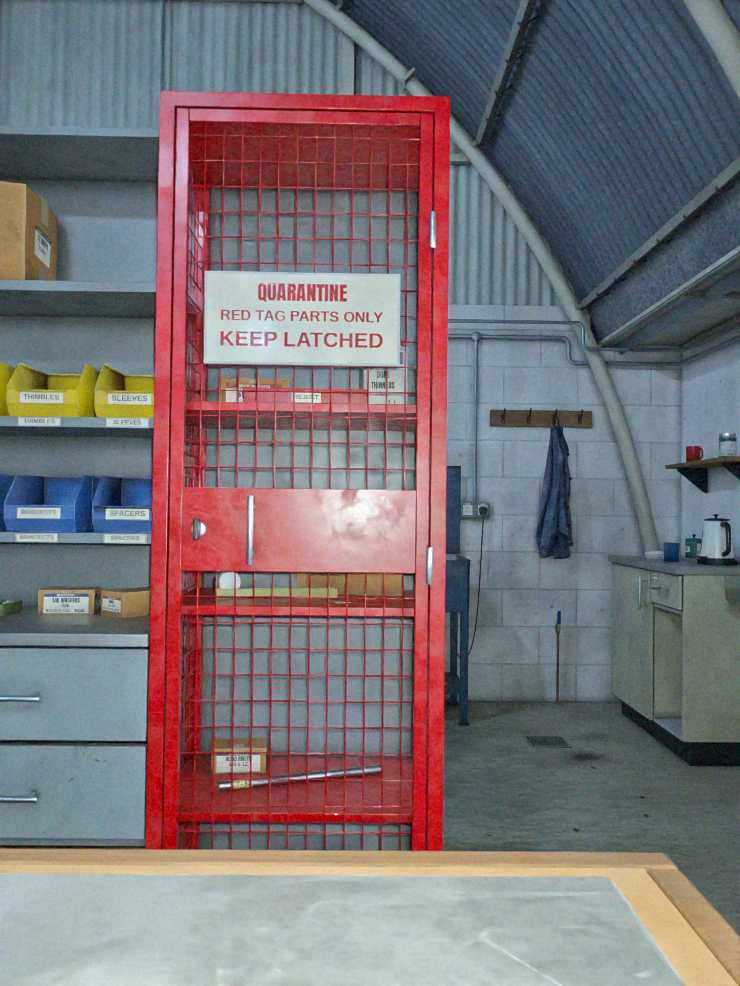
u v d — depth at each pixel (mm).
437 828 1585
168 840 1576
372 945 177
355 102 1617
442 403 1605
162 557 1589
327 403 1634
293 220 2020
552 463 4919
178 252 1604
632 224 4063
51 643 1570
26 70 5152
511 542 5024
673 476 5050
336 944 177
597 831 2975
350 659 1996
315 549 1596
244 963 169
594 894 202
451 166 5179
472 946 177
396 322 1611
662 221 3777
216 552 1593
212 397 2006
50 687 1579
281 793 1724
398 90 5201
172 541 1590
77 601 1841
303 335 1607
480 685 5000
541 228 5143
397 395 1902
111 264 2010
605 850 2809
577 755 3905
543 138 4446
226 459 2003
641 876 434
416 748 1588
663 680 4122
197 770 1868
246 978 164
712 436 4614
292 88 5179
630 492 5044
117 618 1791
